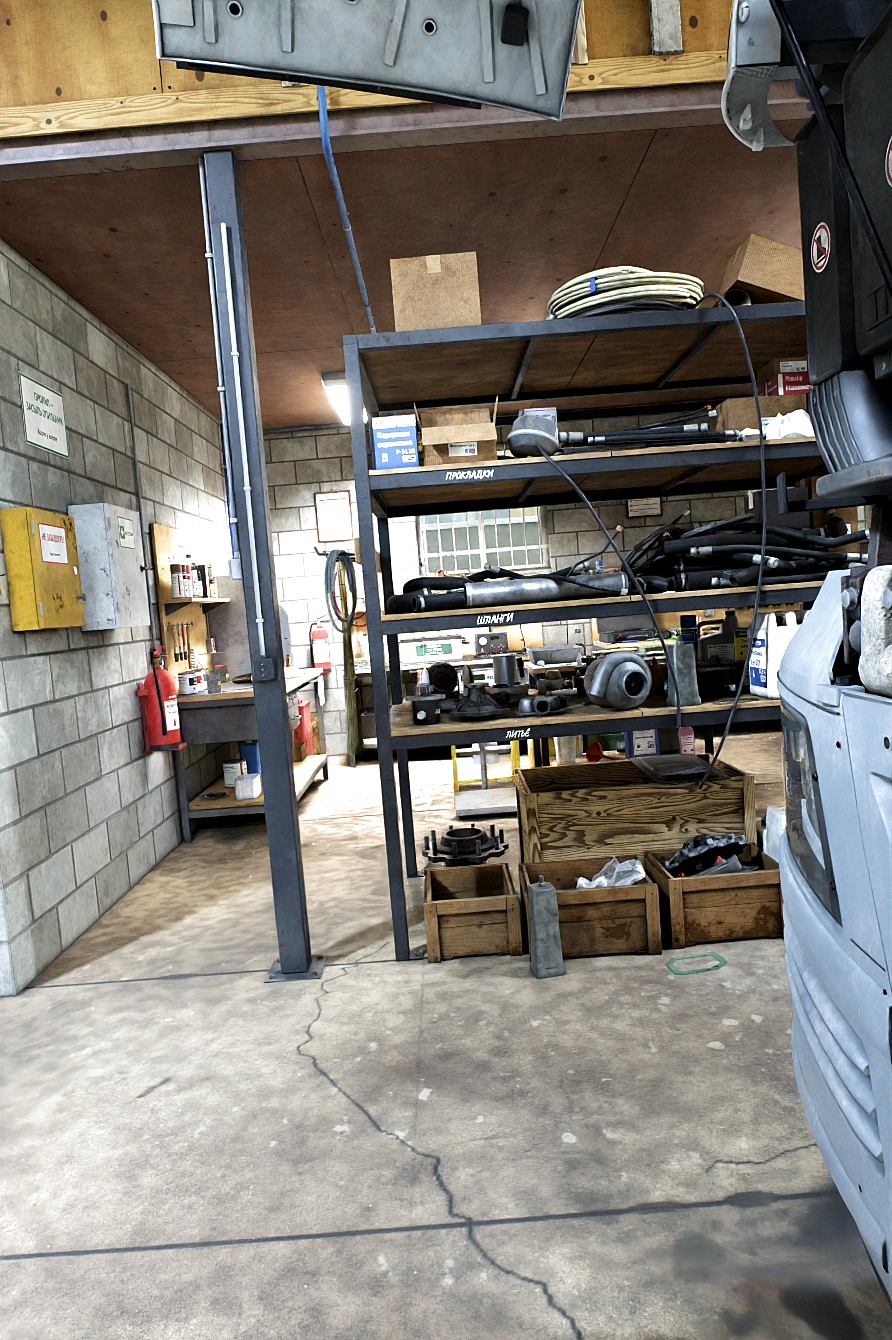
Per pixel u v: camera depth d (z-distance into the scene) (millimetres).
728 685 3356
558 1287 1653
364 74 1409
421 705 3268
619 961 3099
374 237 3816
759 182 3562
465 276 3110
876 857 913
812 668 1126
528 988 2943
